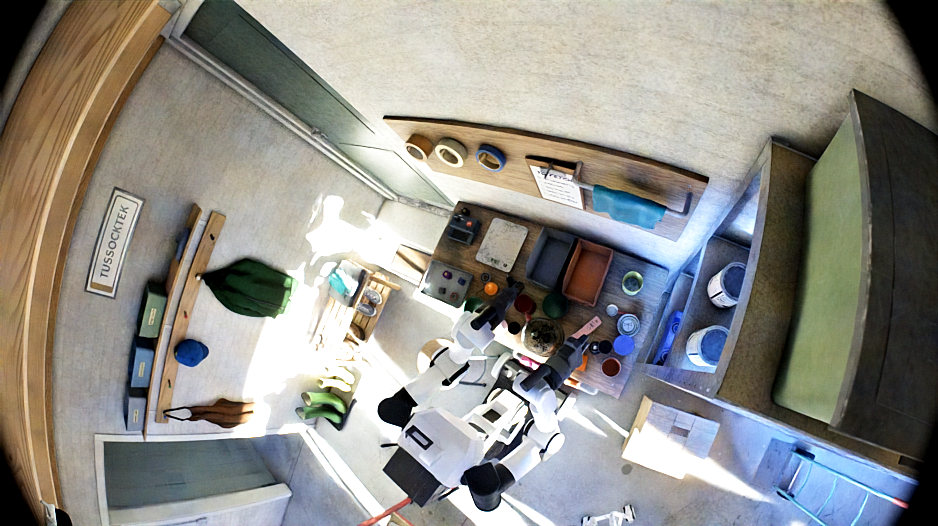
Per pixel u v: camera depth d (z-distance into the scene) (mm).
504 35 500
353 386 2751
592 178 843
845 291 189
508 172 1079
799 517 1031
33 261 253
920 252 113
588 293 1333
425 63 682
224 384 1876
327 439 2739
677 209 747
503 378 2040
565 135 740
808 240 296
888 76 128
